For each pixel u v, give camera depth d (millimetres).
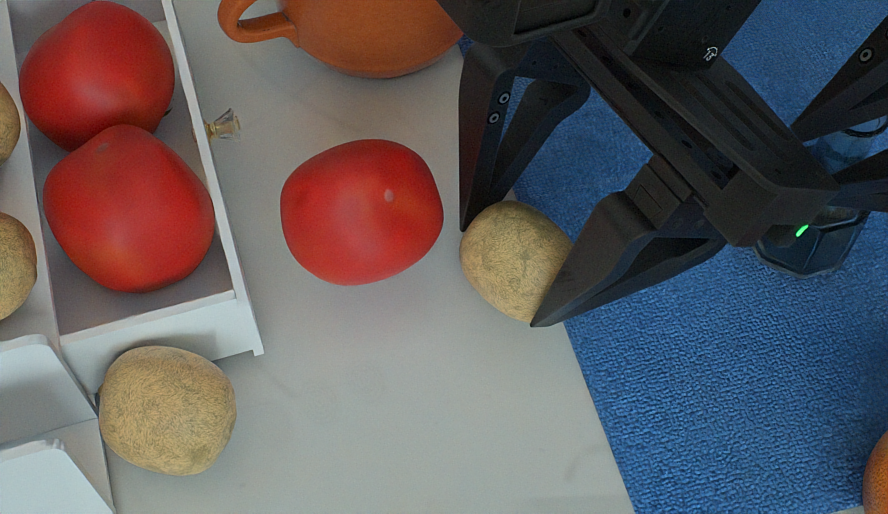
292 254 435
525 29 301
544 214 427
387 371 439
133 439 391
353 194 410
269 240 472
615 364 436
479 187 435
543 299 408
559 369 437
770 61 516
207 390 391
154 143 411
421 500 411
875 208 365
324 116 507
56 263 451
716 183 342
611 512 407
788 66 514
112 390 392
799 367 434
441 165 491
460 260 437
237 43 532
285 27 495
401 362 440
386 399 432
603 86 374
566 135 496
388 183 415
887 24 362
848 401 426
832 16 530
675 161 352
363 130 502
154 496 414
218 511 410
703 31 356
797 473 411
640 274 394
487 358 440
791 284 454
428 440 423
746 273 457
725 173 359
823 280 455
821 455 415
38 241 410
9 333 390
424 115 506
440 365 439
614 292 402
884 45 360
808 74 512
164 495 414
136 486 416
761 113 370
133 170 400
